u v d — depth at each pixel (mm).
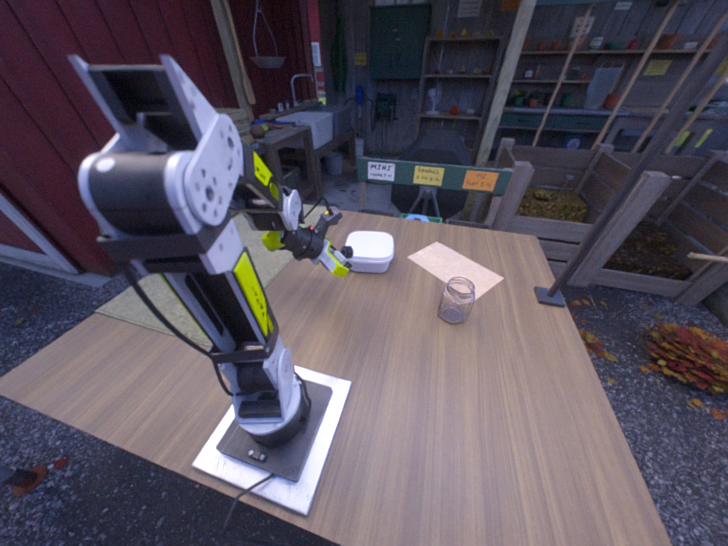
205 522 963
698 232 1817
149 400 466
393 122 4377
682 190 1960
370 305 648
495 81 3600
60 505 1000
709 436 1181
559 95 3486
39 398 469
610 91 3257
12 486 1043
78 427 431
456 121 4107
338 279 726
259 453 373
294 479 356
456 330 586
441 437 419
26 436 1183
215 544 918
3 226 1916
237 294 236
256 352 290
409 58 3540
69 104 1642
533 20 3200
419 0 3260
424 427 430
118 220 162
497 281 715
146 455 400
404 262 787
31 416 1253
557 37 3160
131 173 152
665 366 1453
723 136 1891
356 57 3954
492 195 2221
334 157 3741
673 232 2002
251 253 819
